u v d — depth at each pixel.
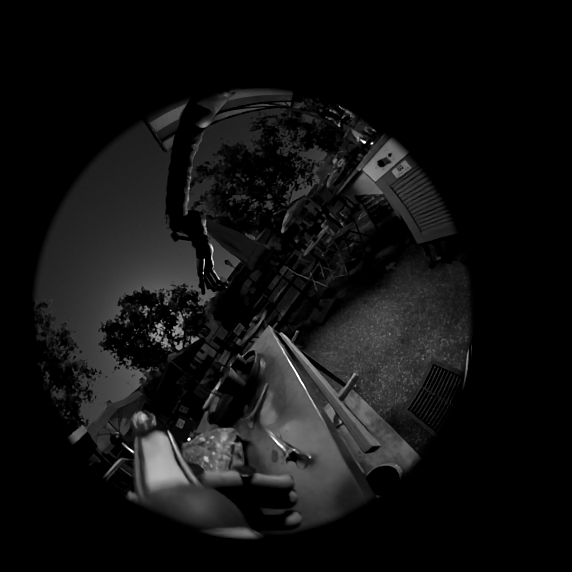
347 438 0.358
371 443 0.054
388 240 0.902
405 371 0.350
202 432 0.323
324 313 1.527
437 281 0.265
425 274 0.376
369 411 0.370
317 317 1.637
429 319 0.301
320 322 1.508
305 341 1.652
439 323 0.222
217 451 0.107
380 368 0.527
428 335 0.283
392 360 0.471
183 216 0.278
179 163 0.163
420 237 0.282
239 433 0.180
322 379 0.207
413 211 0.219
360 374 0.649
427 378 0.203
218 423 0.260
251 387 0.289
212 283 0.422
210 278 0.420
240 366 0.421
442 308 0.214
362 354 0.734
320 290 2.205
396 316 0.578
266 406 0.187
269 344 0.403
